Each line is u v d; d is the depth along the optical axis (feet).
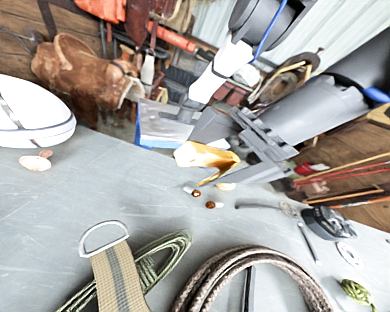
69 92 3.451
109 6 3.128
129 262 0.504
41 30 3.102
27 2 2.709
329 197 5.759
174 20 4.301
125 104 4.924
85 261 0.545
